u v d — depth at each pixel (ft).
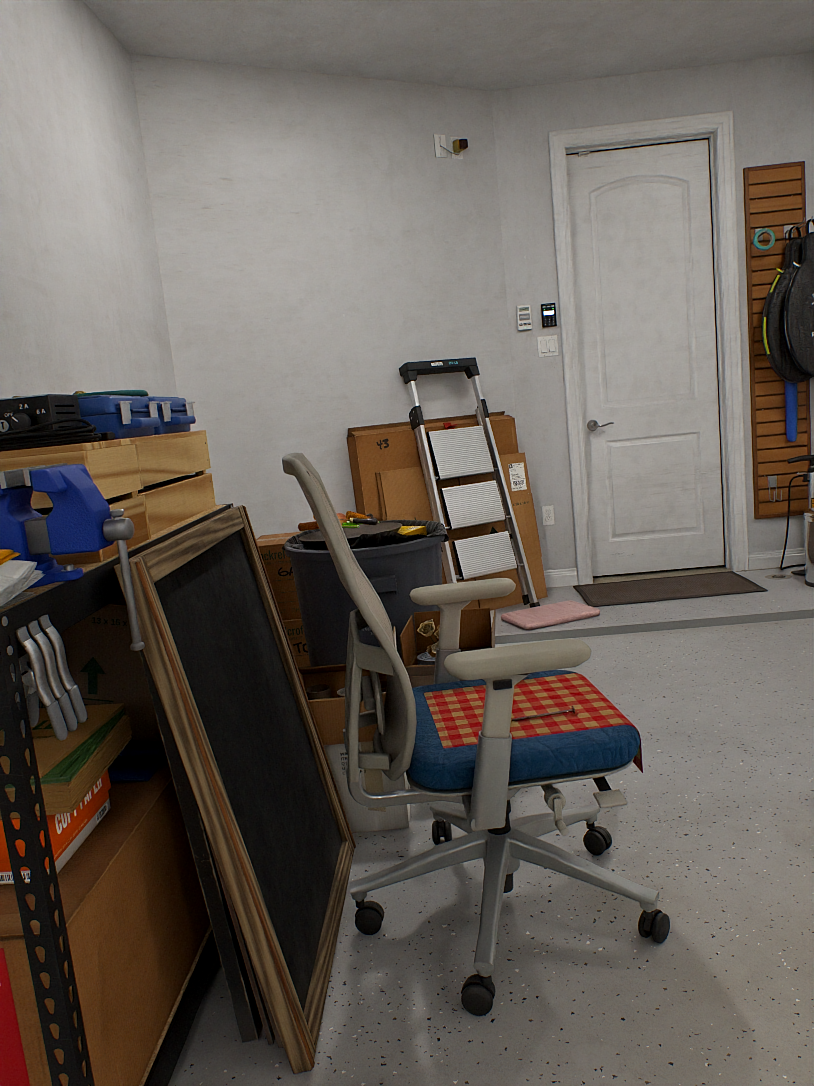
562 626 13.671
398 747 5.535
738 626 12.719
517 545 14.839
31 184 8.742
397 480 14.387
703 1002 5.131
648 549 16.676
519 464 15.555
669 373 16.110
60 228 9.346
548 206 15.398
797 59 14.826
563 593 15.900
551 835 7.247
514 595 15.388
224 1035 5.255
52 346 8.891
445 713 6.054
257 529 13.820
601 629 13.197
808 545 14.523
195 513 6.677
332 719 7.407
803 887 6.168
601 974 5.466
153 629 4.469
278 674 6.681
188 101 12.666
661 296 15.884
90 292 10.016
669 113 15.056
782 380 15.720
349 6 11.464
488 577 15.147
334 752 7.511
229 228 13.137
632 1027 4.988
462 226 15.103
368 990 5.534
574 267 15.855
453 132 14.838
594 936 5.853
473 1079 4.722
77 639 5.684
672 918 5.964
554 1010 5.188
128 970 4.506
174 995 5.126
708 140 15.373
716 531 16.563
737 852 6.706
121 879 4.522
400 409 14.860
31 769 3.588
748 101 14.971
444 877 6.768
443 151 14.758
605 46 13.665
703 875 6.442
